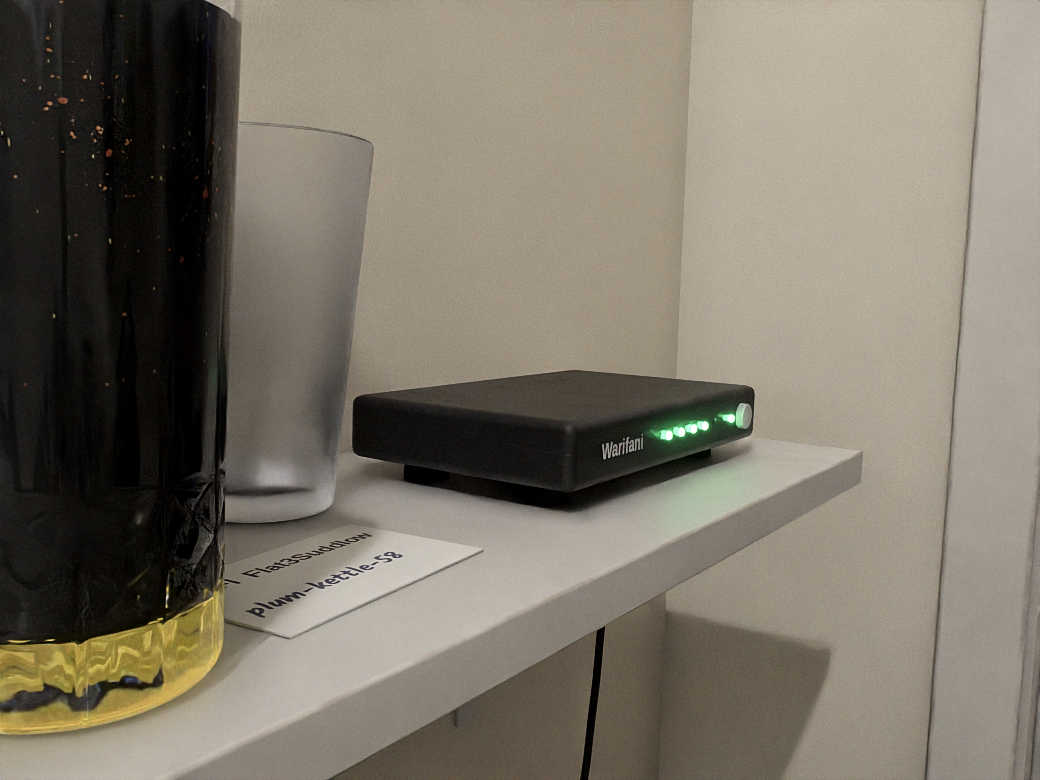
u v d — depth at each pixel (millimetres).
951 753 738
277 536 355
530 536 365
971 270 706
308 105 486
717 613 857
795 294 797
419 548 340
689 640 875
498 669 276
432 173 568
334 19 496
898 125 742
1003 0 682
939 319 735
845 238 770
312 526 370
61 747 195
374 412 447
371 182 528
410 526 374
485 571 320
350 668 238
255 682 229
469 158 596
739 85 811
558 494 416
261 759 205
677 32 810
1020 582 702
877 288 759
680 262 851
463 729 641
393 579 305
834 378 783
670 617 884
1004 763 717
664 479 477
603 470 409
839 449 579
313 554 330
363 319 531
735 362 831
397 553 334
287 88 474
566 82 678
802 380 799
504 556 338
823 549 799
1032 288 684
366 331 534
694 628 871
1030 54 675
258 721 209
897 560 765
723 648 856
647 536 370
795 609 816
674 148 823
